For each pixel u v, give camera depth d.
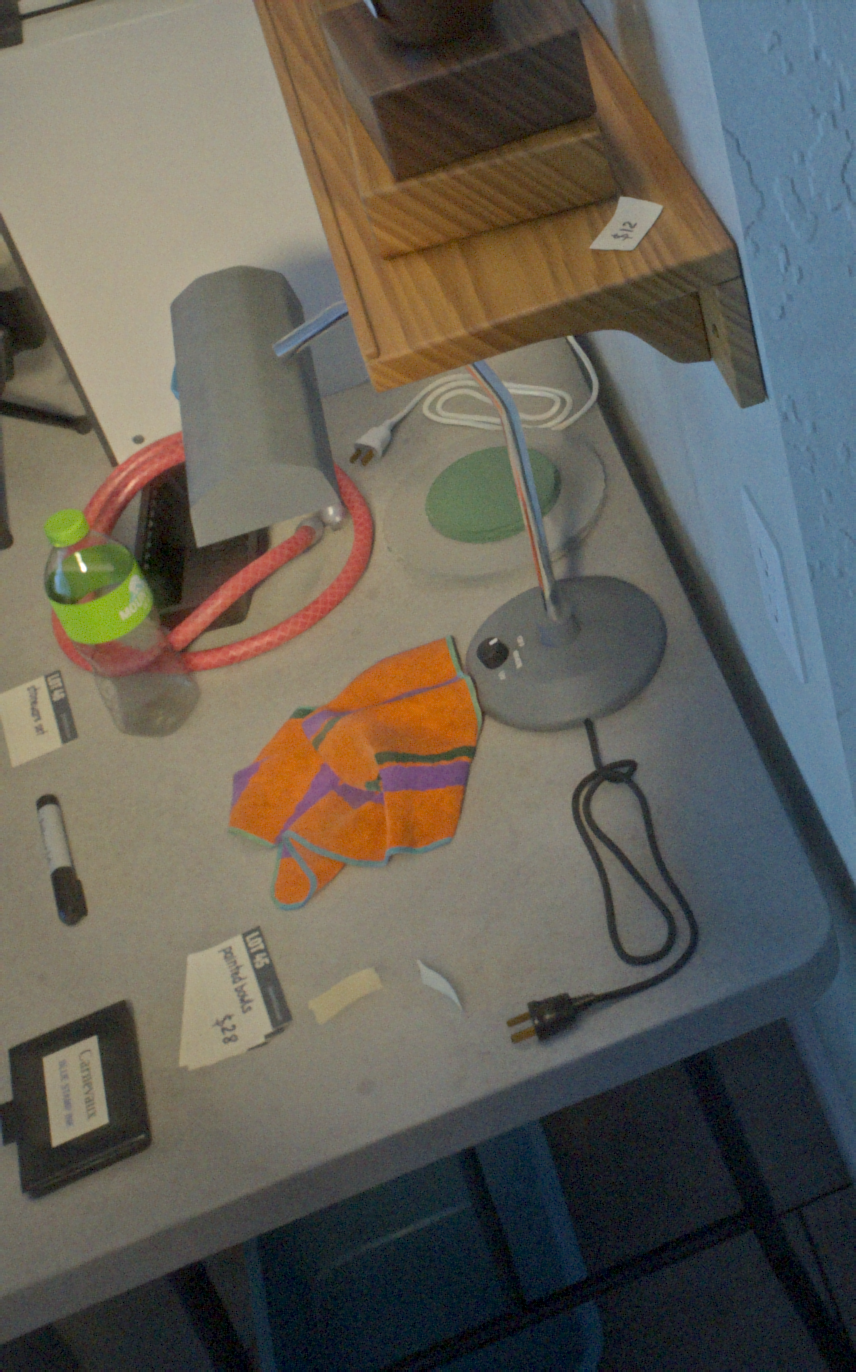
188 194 1.679
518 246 0.998
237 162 1.680
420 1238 1.962
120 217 1.667
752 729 1.622
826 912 1.301
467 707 1.465
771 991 1.273
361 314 0.956
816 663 1.170
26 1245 1.188
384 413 1.803
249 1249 1.838
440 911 1.343
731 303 0.991
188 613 1.570
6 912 1.394
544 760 1.440
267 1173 1.204
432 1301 1.909
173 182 1.668
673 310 1.040
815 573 1.019
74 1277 1.180
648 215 1.003
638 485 1.893
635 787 1.396
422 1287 1.922
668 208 1.008
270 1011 1.293
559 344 1.853
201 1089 1.257
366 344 0.935
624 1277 1.624
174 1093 1.257
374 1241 1.963
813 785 1.365
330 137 1.114
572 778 1.423
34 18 1.612
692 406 1.332
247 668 1.559
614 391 1.820
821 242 0.889
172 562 1.654
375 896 1.361
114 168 1.642
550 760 1.439
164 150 1.650
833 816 1.317
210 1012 1.298
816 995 1.296
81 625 1.423
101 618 1.422
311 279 1.766
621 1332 1.864
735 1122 1.560
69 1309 1.194
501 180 0.996
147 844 1.426
